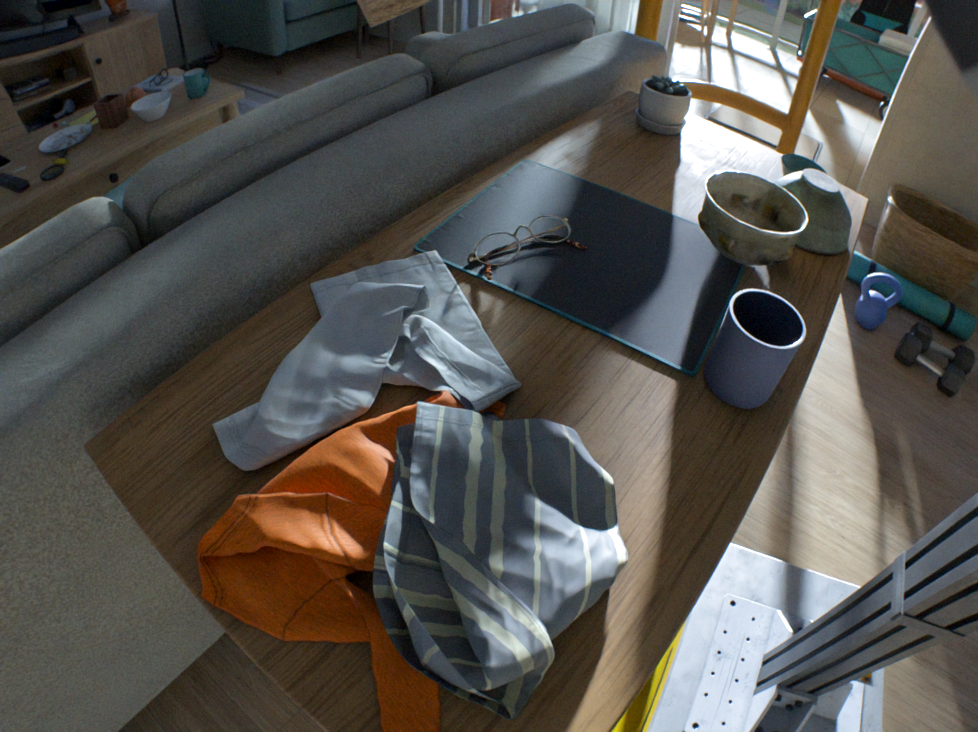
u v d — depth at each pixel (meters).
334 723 0.354
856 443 1.465
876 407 1.556
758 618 0.679
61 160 1.523
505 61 1.082
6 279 0.536
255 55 3.283
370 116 0.883
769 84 3.404
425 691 0.374
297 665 0.381
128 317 0.554
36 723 0.618
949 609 0.348
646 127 0.966
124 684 0.738
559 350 0.603
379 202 0.749
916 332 1.687
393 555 0.414
